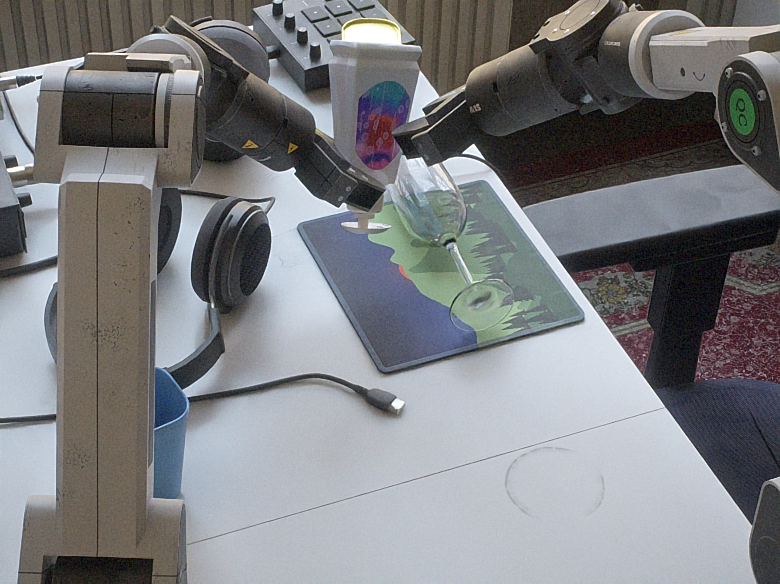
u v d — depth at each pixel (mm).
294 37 1634
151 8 2472
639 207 1550
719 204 1558
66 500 901
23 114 1571
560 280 1406
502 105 1175
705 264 1597
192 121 913
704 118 3007
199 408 1279
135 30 2485
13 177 1441
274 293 1385
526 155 2901
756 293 2629
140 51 1090
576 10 1120
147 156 906
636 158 2897
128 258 885
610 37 1060
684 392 1675
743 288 2637
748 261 2690
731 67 880
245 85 1204
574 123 2981
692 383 1698
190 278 1396
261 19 1659
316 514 1200
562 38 1093
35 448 1241
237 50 1534
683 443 1267
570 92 1142
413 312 1368
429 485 1226
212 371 1311
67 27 2437
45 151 907
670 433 1275
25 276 1391
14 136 1544
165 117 917
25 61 2453
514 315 1369
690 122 2996
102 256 884
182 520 923
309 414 1278
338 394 1296
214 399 1287
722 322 2573
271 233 1446
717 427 1630
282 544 1178
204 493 1212
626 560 1177
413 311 1369
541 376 1319
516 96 1160
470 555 1176
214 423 1267
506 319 1365
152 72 940
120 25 2469
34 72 1626
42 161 906
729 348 2527
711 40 930
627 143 2931
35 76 1621
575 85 1146
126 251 884
